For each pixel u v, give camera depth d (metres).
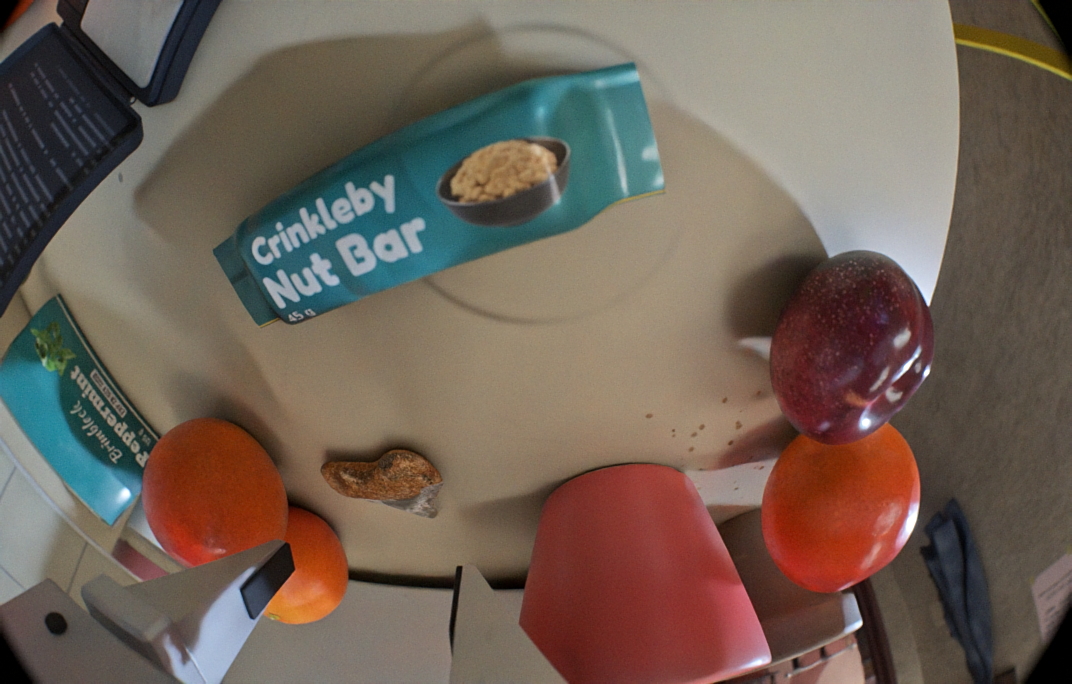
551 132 0.065
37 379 0.079
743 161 0.083
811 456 0.113
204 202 0.088
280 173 0.085
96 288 0.104
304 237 0.076
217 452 0.115
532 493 0.170
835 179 0.081
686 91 0.074
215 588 0.058
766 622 0.121
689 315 0.111
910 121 0.064
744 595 0.102
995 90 0.242
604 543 0.120
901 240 0.089
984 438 0.519
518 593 0.224
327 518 0.204
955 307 0.665
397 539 0.213
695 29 0.064
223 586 0.060
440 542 0.210
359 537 0.218
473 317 0.113
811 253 0.096
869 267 0.068
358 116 0.078
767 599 0.134
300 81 0.071
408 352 0.121
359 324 0.115
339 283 0.083
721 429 0.143
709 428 0.142
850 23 0.052
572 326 0.114
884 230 0.088
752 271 0.101
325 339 0.119
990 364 0.511
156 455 0.100
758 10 0.058
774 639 0.110
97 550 0.137
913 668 0.475
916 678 0.425
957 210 0.573
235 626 0.058
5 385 0.053
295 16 0.060
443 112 0.065
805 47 0.061
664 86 0.074
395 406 0.136
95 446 0.116
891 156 0.073
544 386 0.128
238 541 0.105
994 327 0.488
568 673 0.082
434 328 0.115
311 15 0.060
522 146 0.065
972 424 0.586
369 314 0.113
